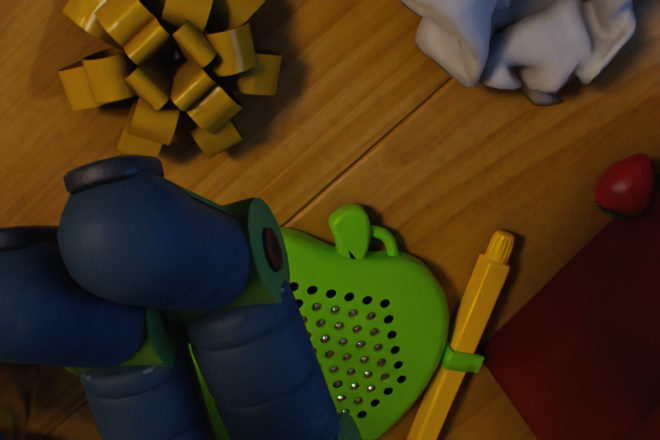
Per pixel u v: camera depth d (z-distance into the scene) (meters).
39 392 0.290
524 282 0.321
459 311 0.313
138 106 0.227
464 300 0.311
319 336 0.291
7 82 0.242
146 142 0.241
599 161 0.305
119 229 0.066
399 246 0.300
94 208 0.066
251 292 0.089
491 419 0.348
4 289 0.068
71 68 0.239
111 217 0.066
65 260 0.069
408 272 0.289
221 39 0.224
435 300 0.297
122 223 0.066
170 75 0.237
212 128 0.238
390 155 0.283
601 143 0.302
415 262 0.293
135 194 0.067
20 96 0.245
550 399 0.278
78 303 0.073
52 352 0.073
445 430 0.344
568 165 0.303
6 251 0.070
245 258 0.086
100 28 0.223
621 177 0.290
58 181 0.259
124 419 0.092
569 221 0.314
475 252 0.309
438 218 0.299
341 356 0.297
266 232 0.092
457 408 0.340
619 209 0.294
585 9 0.265
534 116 0.290
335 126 0.274
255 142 0.270
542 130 0.294
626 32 0.259
